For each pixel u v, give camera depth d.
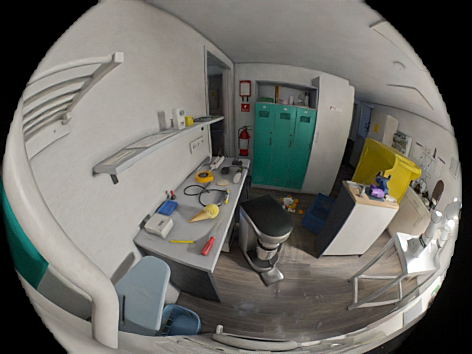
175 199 0.869
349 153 3.163
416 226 0.660
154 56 0.450
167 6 0.228
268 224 0.987
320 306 0.867
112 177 0.447
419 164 0.770
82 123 0.261
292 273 1.236
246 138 2.343
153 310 0.331
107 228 0.438
